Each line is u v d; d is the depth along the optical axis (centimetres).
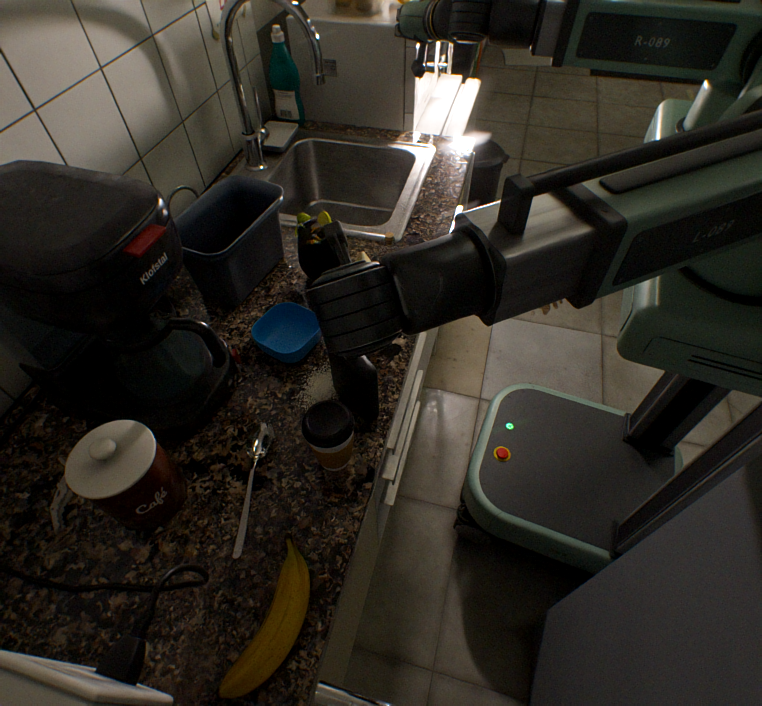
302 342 78.3
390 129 124.6
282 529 59.7
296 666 50.6
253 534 59.4
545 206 37.0
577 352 189.7
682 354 53.5
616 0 62.8
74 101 71.7
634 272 39.7
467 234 36.1
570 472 129.8
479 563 140.3
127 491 51.7
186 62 93.6
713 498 57.3
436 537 145.2
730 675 48.0
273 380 74.2
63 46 68.3
